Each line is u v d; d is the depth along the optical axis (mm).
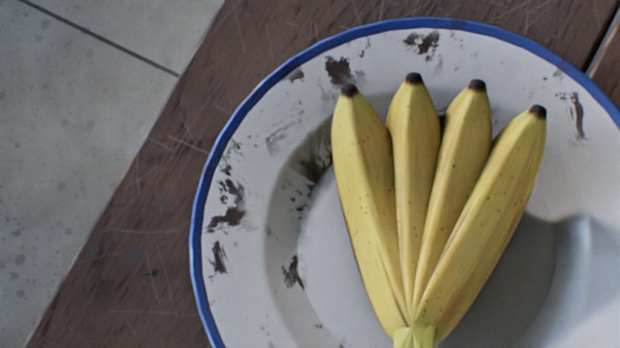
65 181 1253
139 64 1279
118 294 764
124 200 778
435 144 739
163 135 787
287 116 769
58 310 763
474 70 773
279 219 761
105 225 775
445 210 731
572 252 752
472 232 727
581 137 761
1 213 1247
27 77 1279
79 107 1270
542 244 758
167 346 756
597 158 757
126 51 1283
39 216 1245
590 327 735
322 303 753
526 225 761
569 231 755
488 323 748
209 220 753
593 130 760
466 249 726
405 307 712
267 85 770
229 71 795
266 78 771
